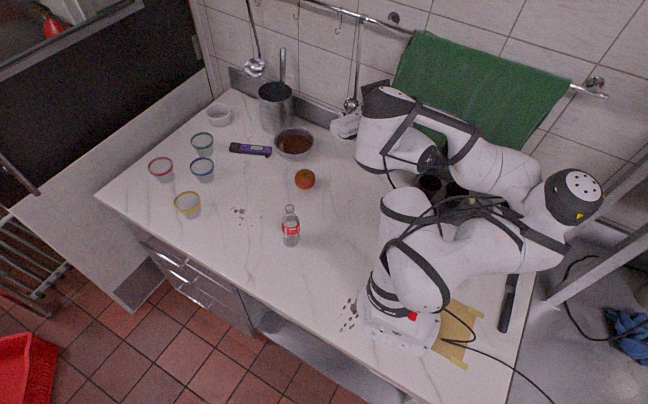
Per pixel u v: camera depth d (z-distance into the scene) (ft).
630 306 3.235
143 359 5.478
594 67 2.606
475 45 2.921
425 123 2.372
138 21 3.767
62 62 3.274
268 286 3.175
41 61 3.119
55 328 5.683
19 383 5.159
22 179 3.235
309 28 3.624
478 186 2.518
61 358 5.429
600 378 2.854
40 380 5.016
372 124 2.363
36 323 5.714
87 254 4.477
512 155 2.467
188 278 4.591
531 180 2.474
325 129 4.435
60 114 3.455
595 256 3.511
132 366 5.412
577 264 3.468
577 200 2.153
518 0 2.559
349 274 3.283
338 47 3.605
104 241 4.636
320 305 3.095
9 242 6.535
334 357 5.015
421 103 2.335
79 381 5.257
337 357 5.017
